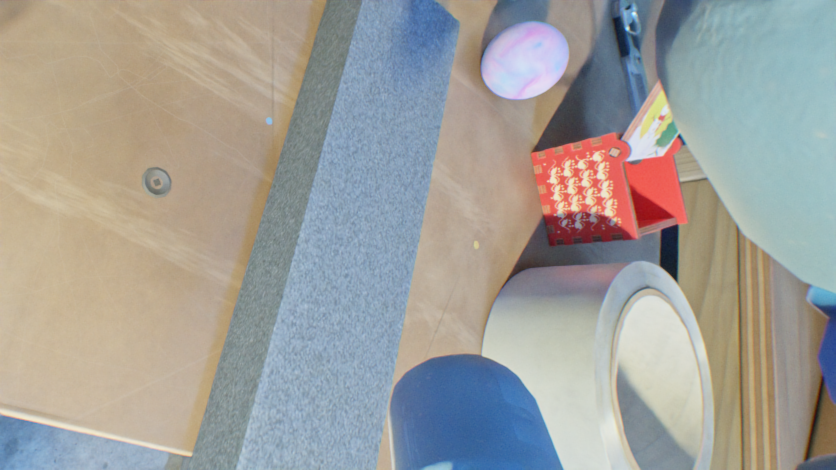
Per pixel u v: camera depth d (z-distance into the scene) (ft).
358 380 0.487
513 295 0.732
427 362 0.232
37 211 0.439
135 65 0.504
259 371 0.438
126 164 0.486
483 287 0.741
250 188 0.555
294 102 0.603
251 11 0.588
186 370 0.490
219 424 0.459
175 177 0.511
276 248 0.500
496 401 0.202
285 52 0.606
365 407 0.487
